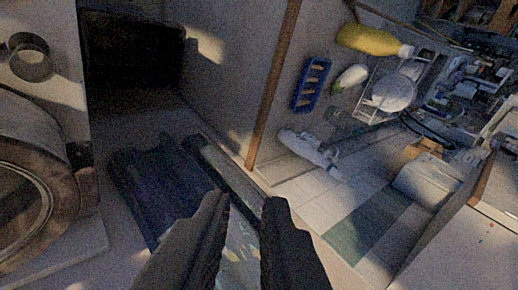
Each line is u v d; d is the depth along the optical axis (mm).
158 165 742
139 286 53
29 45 298
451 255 466
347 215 786
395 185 1003
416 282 523
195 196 638
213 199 102
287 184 845
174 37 967
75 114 418
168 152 767
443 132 1933
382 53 684
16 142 241
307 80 763
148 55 1190
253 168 863
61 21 345
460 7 2766
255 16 746
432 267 494
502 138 1749
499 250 412
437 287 493
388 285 592
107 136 839
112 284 458
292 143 797
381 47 678
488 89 2568
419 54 1633
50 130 322
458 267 461
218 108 989
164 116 1057
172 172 718
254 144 816
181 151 721
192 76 1112
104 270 475
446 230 466
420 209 916
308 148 777
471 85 2665
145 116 1018
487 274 430
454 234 457
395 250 702
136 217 564
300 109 831
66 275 452
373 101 1150
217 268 87
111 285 456
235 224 539
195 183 652
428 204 923
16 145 240
